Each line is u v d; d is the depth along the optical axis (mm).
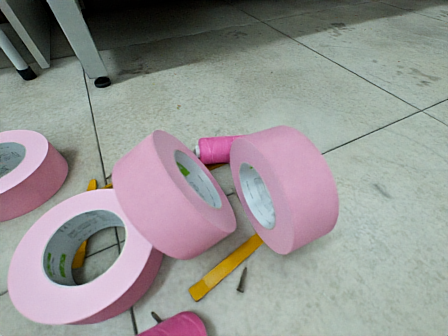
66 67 541
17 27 466
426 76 521
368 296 227
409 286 233
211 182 260
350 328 210
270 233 223
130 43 636
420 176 328
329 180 176
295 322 213
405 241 265
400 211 290
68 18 374
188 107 437
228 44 635
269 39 661
